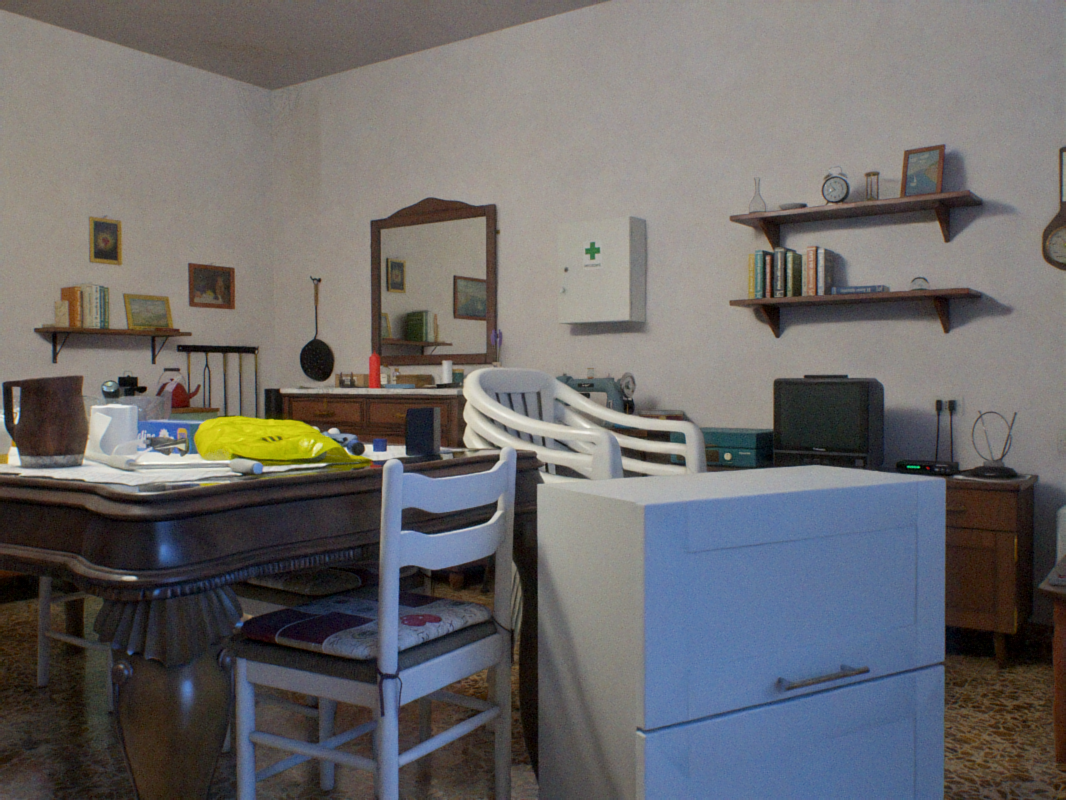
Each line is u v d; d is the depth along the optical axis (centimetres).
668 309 432.0
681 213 427.3
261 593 239.5
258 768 241.7
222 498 155.7
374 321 532.6
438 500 178.1
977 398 359.0
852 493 183.7
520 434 280.5
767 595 174.1
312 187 564.0
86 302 471.0
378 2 446.6
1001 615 316.5
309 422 495.1
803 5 393.5
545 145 468.4
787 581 176.5
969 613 322.1
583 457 239.9
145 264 515.4
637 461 286.1
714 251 418.6
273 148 583.0
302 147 568.2
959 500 323.1
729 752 169.4
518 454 220.3
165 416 246.6
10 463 199.1
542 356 472.2
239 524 158.3
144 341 515.4
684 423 275.9
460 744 256.9
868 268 380.9
